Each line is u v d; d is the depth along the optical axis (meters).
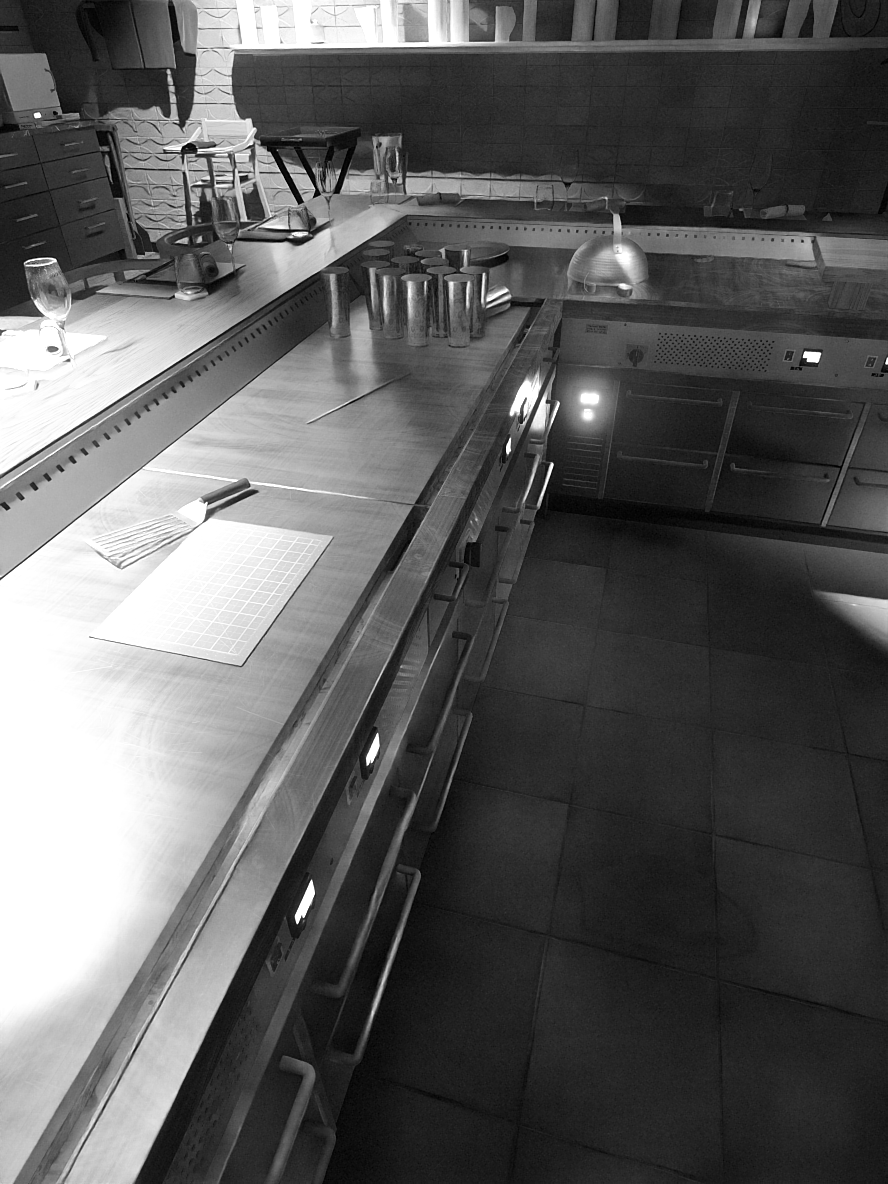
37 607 0.989
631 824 1.517
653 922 1.350
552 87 4.338
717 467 2.203
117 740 0.800
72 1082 0.538
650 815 1.534
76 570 1.057
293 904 0.713
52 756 0.783
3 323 2.125
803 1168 1.055
